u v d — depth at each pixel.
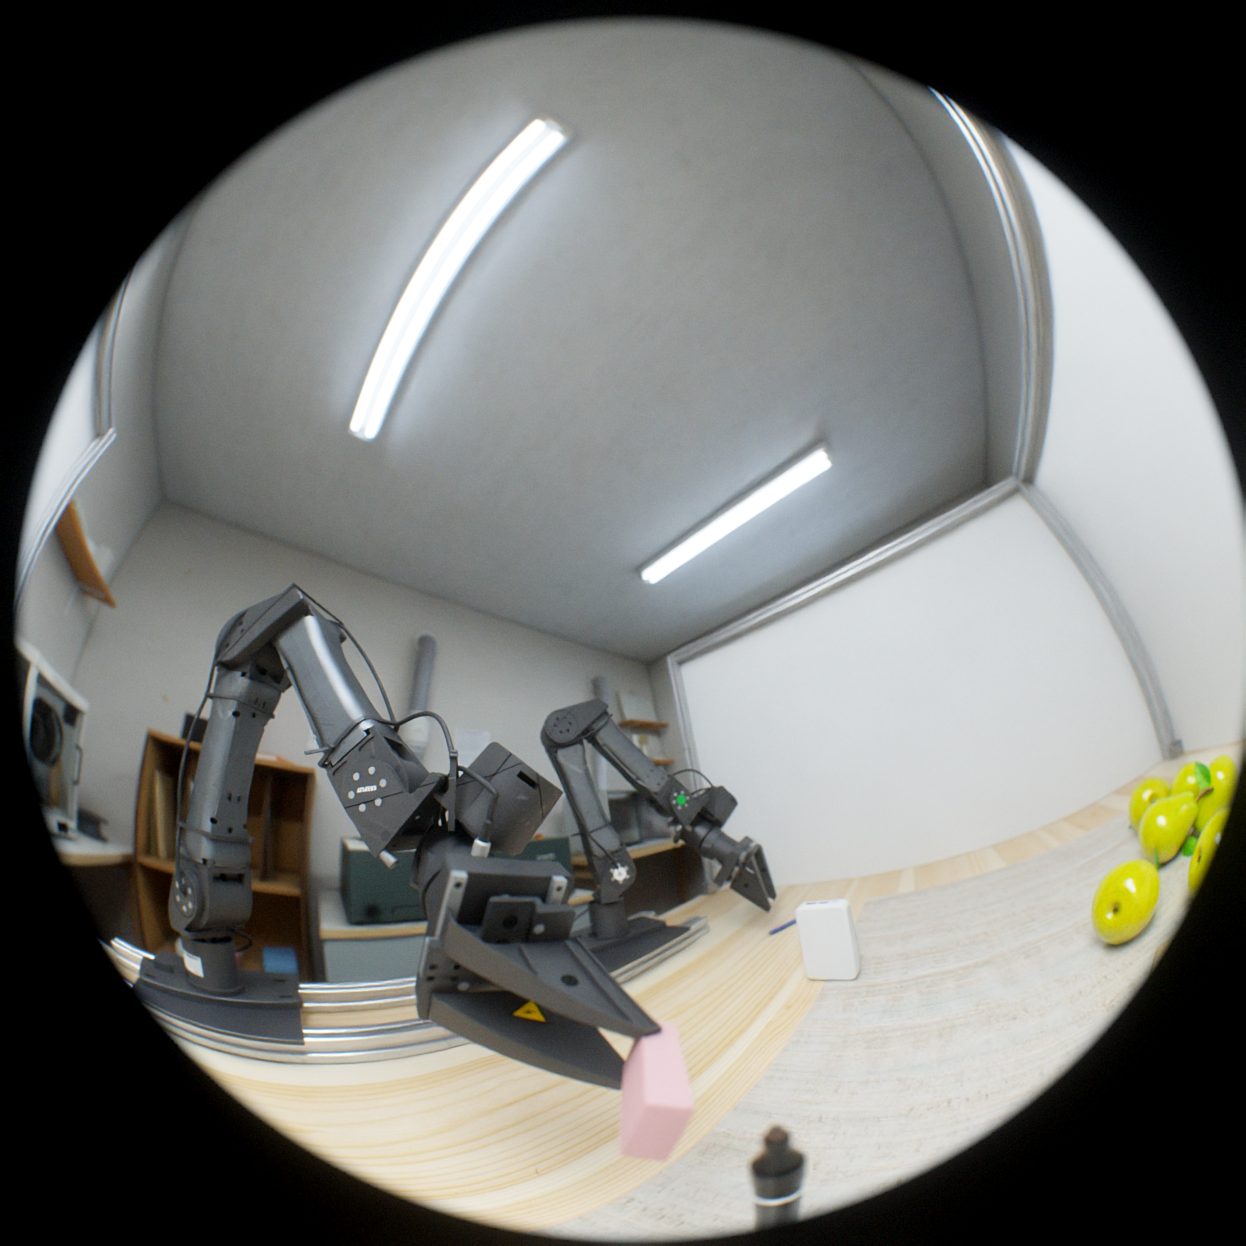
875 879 0.528
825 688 0.772
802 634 0.853
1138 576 0.253
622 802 2.055
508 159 0.396
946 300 0.748
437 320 0.795
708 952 0.410
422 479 1.304
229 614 1.065
